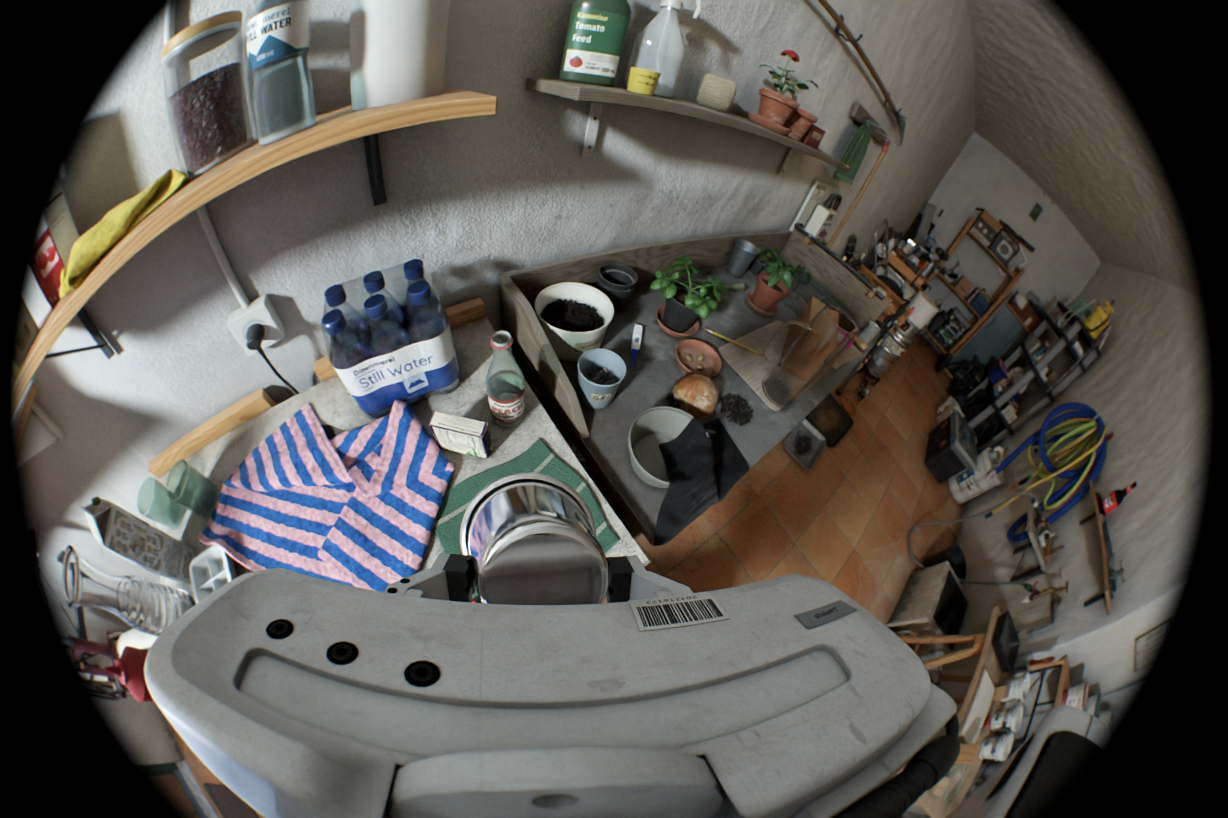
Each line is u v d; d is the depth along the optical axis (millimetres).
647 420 607
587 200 644
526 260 685
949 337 2865
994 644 496
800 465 1748
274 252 318
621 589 124
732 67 487
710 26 378
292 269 361
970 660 723
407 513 424
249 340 326
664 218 817
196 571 224
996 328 2273
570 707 51
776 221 1139
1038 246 1516
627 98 335
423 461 460
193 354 282
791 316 1013
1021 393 1809
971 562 1300
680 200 789
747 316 946
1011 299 2070
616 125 520
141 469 234
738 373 791
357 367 398
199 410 339
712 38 406
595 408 650
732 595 93
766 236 1111
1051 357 1189
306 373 508
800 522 1540
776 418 736
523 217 593
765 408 746
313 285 409
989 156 1560
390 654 53
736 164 770
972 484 1697
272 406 458
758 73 520
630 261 826
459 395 564
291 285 377
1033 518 782
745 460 653
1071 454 792
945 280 2615
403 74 187
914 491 1819
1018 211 1578
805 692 51
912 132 1083
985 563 1159
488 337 652
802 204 1140
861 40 460
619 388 694
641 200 722
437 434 462
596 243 763
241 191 213
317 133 151
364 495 417
